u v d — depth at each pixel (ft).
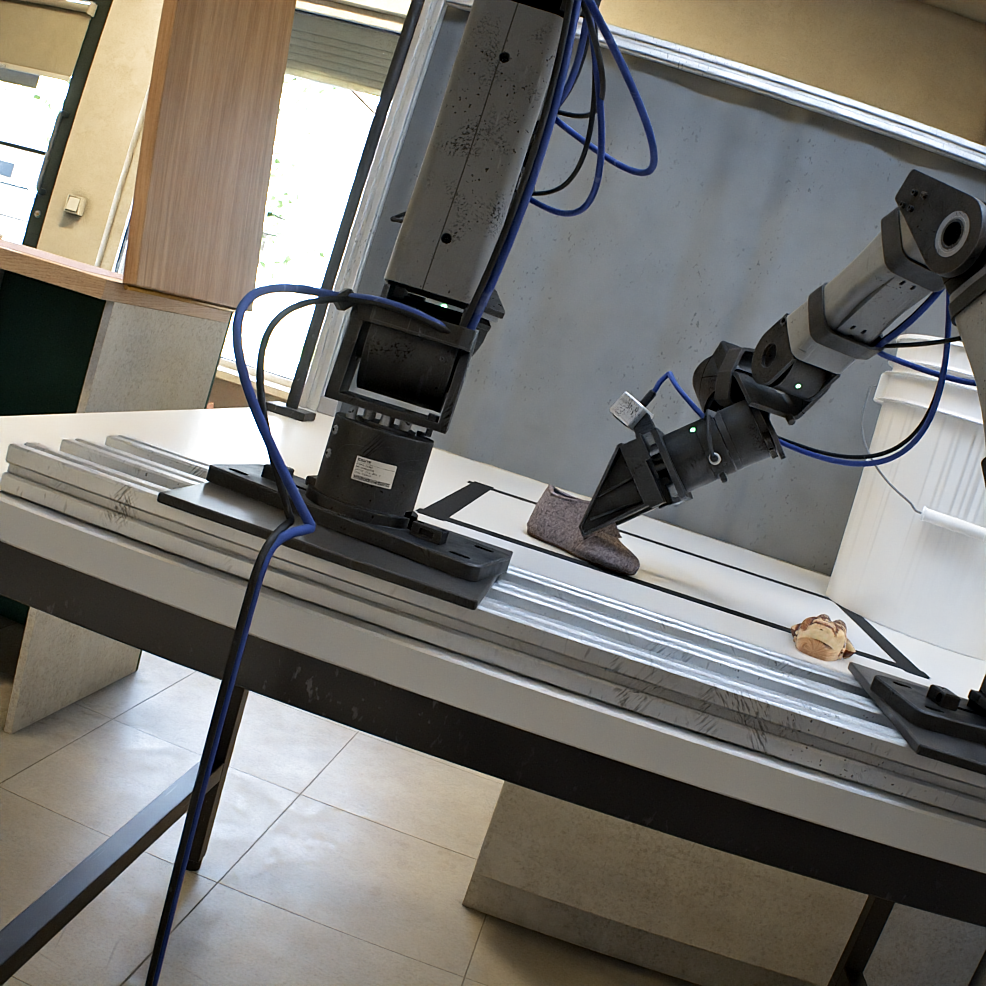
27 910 3.806
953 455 4.000
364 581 1.954
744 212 5.308
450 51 5.375
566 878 6.079
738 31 12.729
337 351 5.538
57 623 6.837
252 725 8.126
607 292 5.405
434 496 3.837
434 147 2.141
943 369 2.901
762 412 3.353
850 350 3.033
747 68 5.090
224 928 5.349
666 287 5.416
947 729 1.947
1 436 2.528
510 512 4.043
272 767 7.503
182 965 4.911
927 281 2.767
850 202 5.214
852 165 5.203
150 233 6.161
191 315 7.369
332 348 5.469
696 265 5.365
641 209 5.353
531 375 5.517
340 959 5.414
